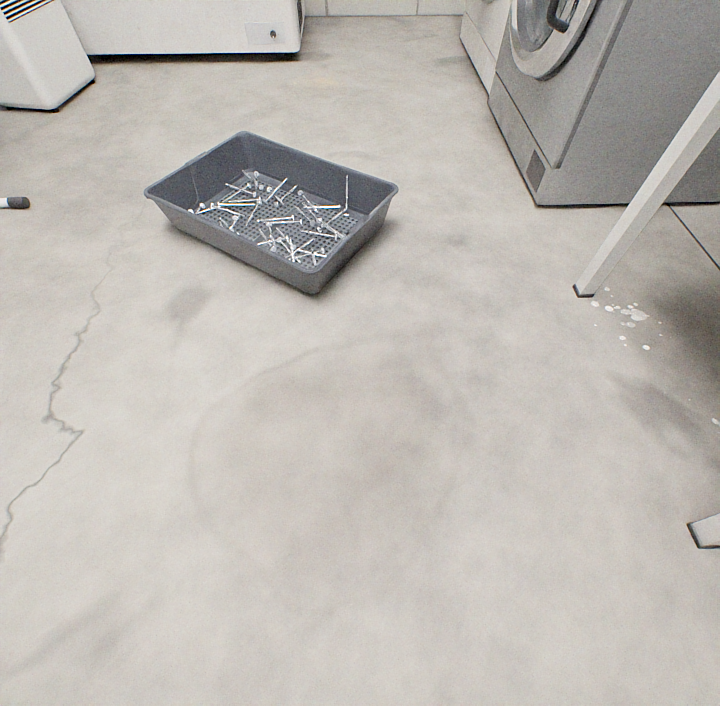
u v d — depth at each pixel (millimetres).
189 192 993
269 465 651
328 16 1965
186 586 552
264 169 1101
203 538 587
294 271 794
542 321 831
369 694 486
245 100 1429
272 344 795
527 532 593
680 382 745
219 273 912
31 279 900
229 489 629
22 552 576
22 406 713
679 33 742
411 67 1606
